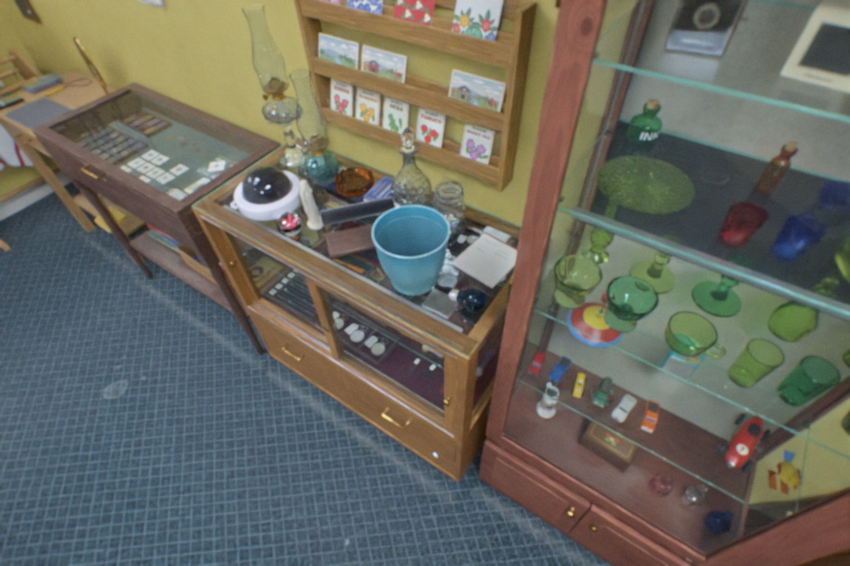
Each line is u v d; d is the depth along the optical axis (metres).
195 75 1.800
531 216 0.732
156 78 1.994
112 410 2.007
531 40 0.962
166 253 2.266
